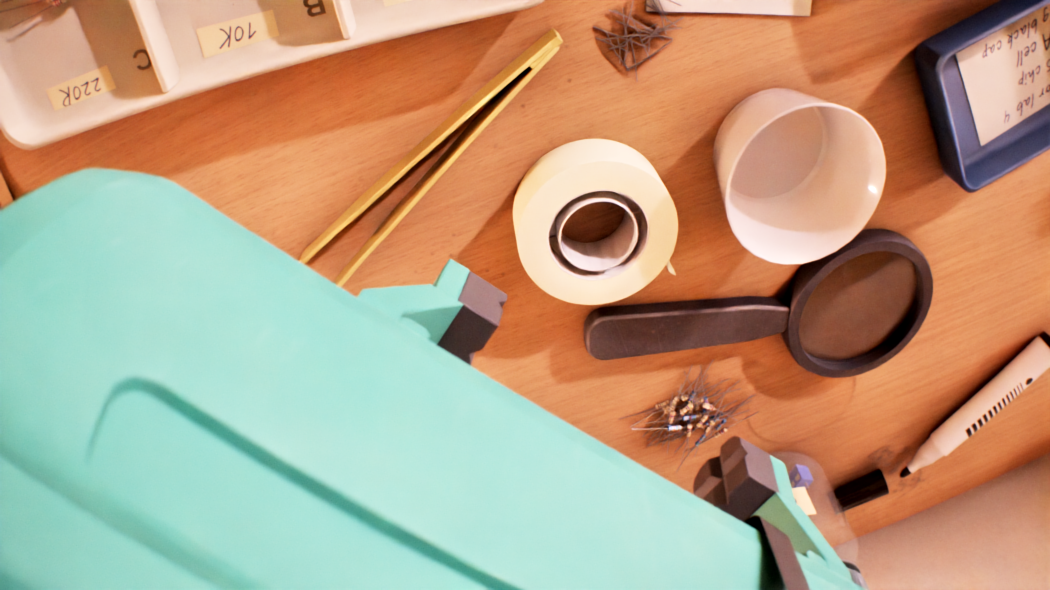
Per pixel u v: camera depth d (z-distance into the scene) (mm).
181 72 220
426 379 102
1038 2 216
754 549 114
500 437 101
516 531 89
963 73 244
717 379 318
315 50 209
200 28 213
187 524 66
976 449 371
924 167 269
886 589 388
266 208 255
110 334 75
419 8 217
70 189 85
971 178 260
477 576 81
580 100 244
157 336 79
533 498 95
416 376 101
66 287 74
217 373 81
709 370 315
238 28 215
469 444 97
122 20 208
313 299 101
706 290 292
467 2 215
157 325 81
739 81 245
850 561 299
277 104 235
